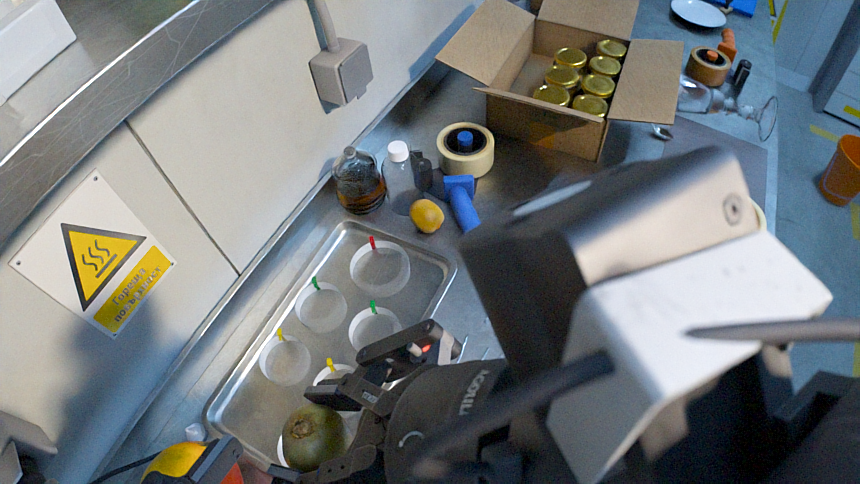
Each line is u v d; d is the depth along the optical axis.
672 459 0.080
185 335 0.598
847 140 1.625
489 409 0.072
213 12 0.207
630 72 0.774
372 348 0.257
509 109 0.798
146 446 0.560
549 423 0.110
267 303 0.691
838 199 1.679
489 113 0.829
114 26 0.194
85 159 0.381
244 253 0.657
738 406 0.093
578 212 0.083
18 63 0.169
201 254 0.577
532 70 0.957
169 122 0.456
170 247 0.523
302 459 0.240
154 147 0.451
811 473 0.058
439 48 0.949
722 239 0.083
